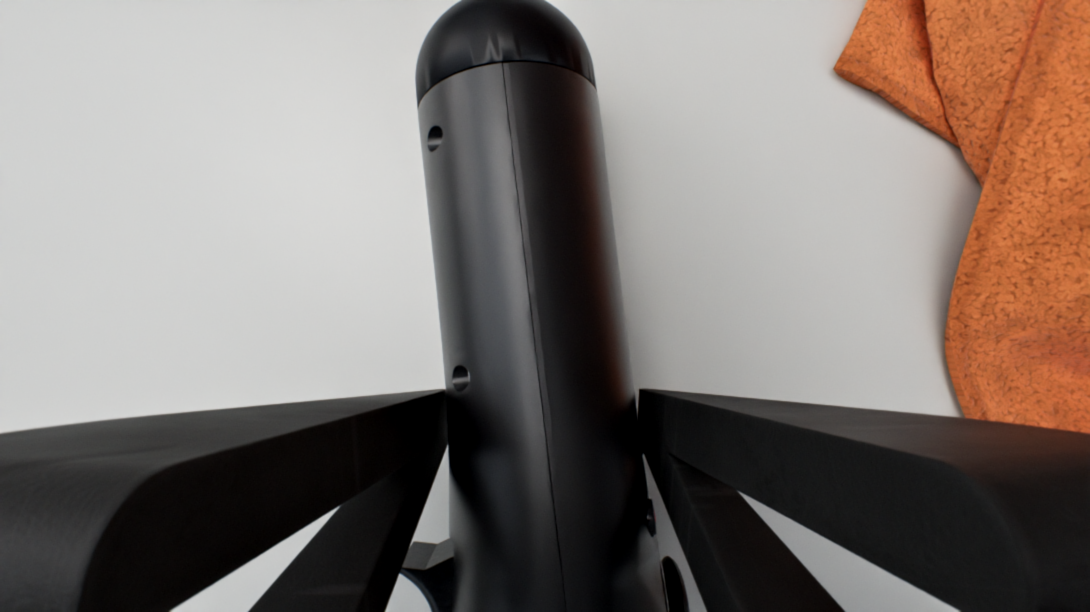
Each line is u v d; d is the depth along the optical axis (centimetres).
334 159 12.5
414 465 8.8
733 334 12.6
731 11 13.4
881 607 12.2
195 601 11.5
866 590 12.2
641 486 8.9
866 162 13.2
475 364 8.9
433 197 9.8
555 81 9.5
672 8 13.3
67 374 11.8
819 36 13.5
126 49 12.5
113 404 11.8
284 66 12.7
